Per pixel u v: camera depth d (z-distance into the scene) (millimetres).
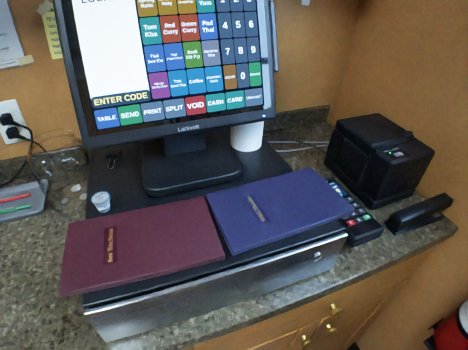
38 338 387
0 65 554
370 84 798
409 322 794
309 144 821
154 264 373
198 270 379
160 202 487
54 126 681
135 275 359
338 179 710
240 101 500
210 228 425
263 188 500
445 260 652
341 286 485
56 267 495
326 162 739
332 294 523
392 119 748
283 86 844
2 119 597
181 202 470
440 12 543
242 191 493
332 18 761
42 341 384
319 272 480
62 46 391
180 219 439
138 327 386
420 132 670
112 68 421
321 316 592
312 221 437
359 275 488
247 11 461
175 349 408
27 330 395
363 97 836
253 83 499
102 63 414
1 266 487
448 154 606
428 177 671
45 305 433
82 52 401
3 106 602
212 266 385
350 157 646
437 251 674
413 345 782
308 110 913
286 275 440
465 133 556
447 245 643
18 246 528
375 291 634
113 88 429
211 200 474
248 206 463
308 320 575
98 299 341
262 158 597
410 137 609
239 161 587
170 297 362
